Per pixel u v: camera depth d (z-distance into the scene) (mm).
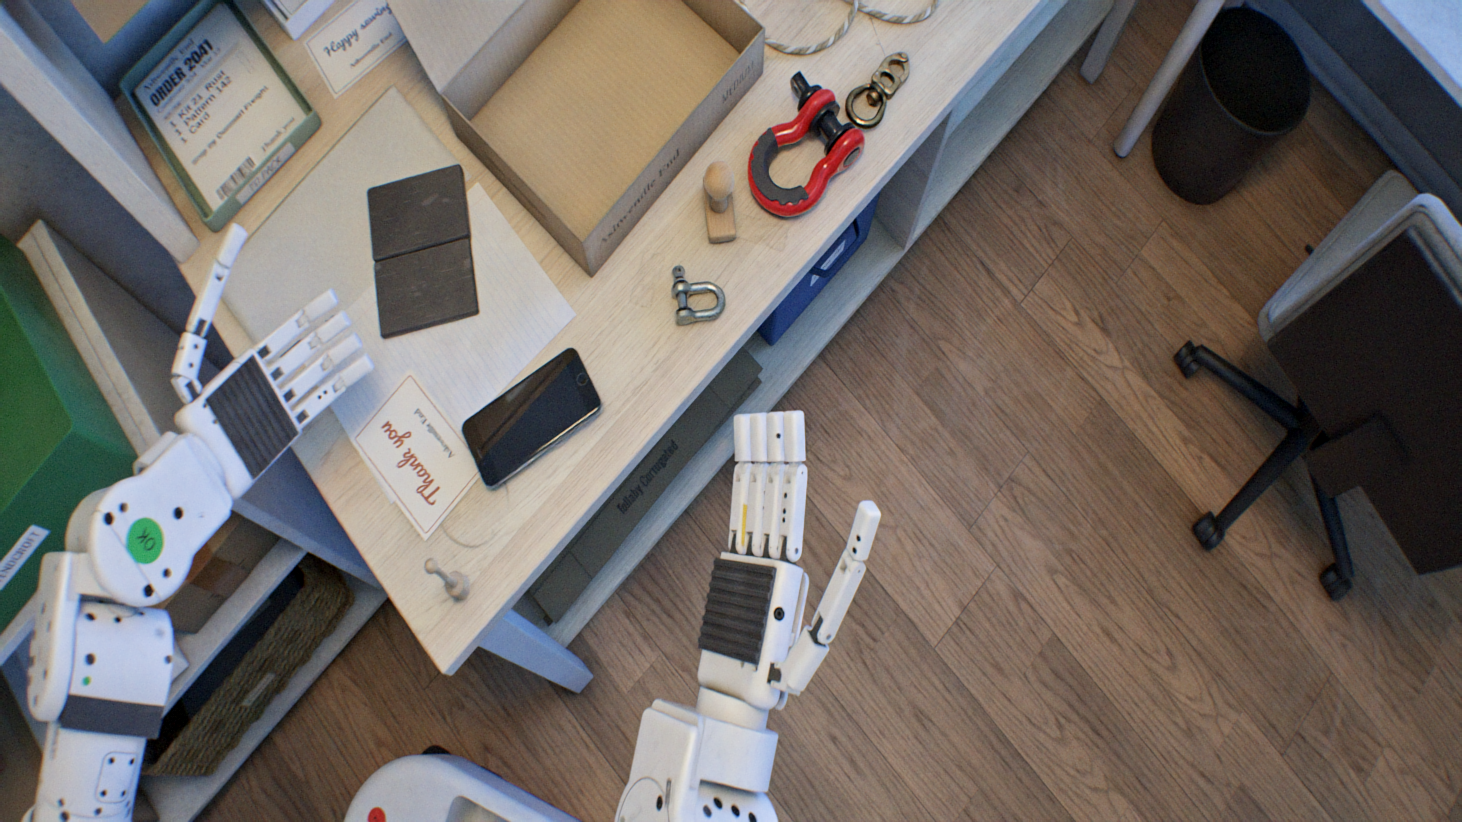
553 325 978
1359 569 1806
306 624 1610
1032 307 1948
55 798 648
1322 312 1250
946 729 1745
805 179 1017
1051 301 1951
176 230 962
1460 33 1263
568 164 1020
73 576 641
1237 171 1862
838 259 1533
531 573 919
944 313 1945
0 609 915
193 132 1032
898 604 1802
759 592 648
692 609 1803
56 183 1088
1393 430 1225
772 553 667
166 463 684
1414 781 1698
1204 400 1897
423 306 972
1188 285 1960
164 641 691
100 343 1022
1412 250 1040
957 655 1778
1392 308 1118
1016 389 1905
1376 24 1903
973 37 1062
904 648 1782
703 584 1815
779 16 1069
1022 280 1963
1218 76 1956
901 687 1764
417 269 979
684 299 969
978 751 1734
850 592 593
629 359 969
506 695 1765
